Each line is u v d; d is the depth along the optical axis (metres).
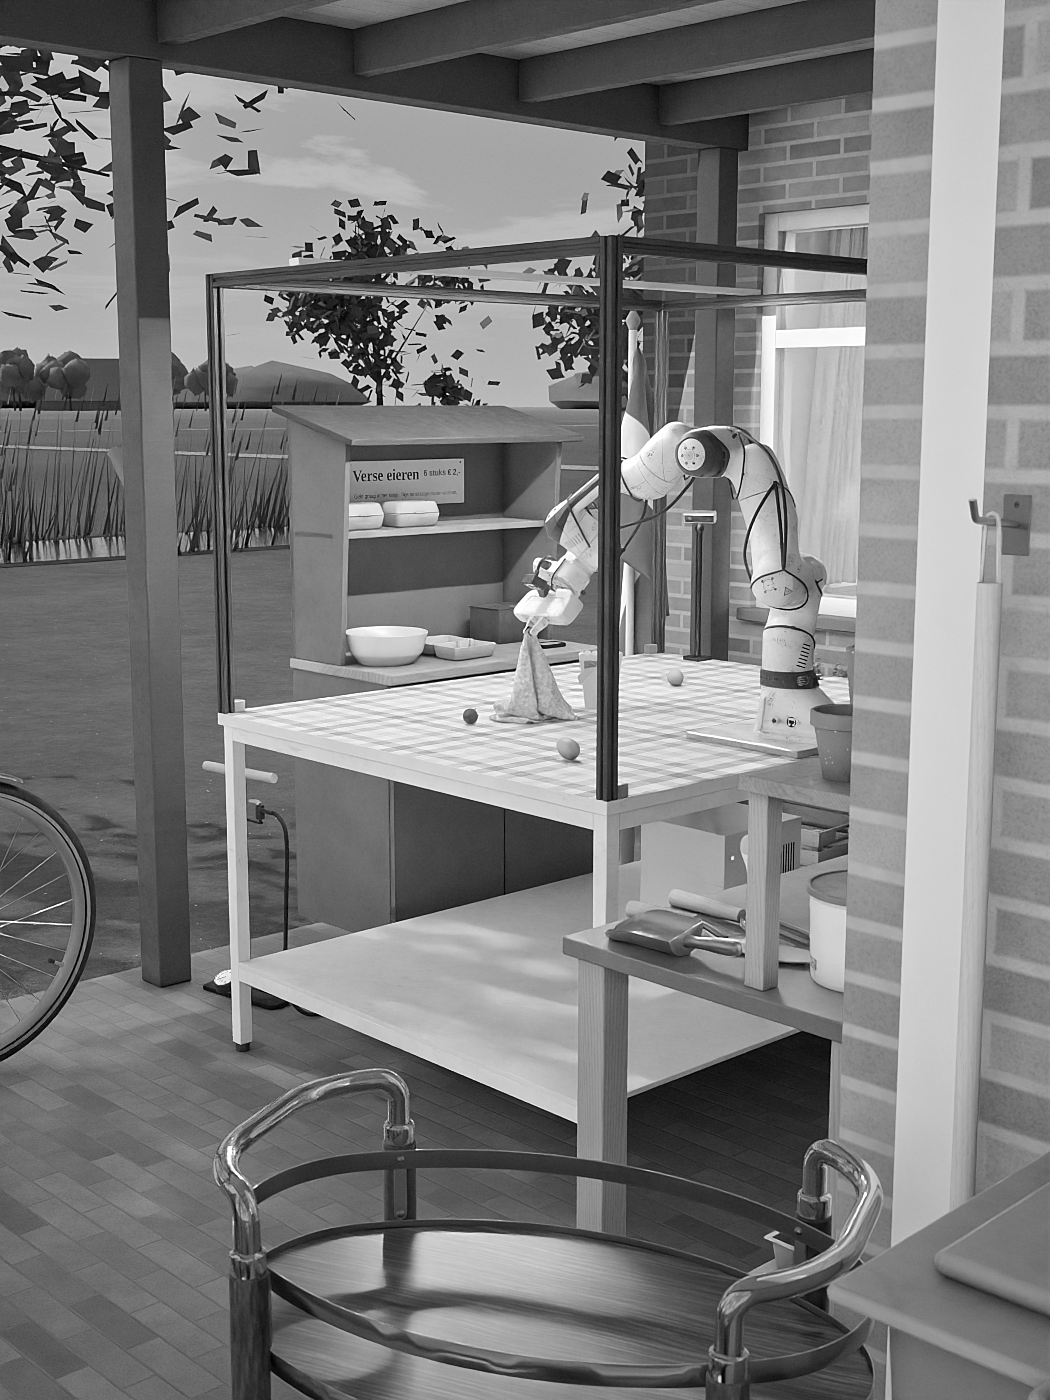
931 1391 1.209
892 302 1.809
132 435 4.514
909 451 1.814
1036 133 1.671
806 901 2.526
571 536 4.015
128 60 4.333
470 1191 3.510
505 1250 1.919
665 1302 1.808
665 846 4.364
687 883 4.323
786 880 2.637
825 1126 3.827
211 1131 3.799
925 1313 1.193
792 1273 1.500
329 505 4.679
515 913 4.628
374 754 3.716
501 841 4.914
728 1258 3.235
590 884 4.909
